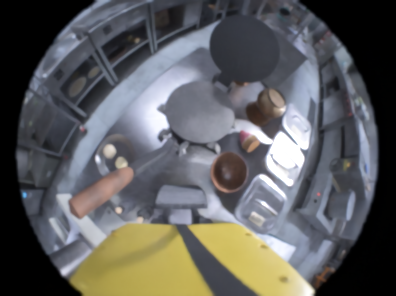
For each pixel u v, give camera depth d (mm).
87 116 1196
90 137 1180
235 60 334
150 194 394
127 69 1382
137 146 415
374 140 636
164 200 323
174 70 484
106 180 153
